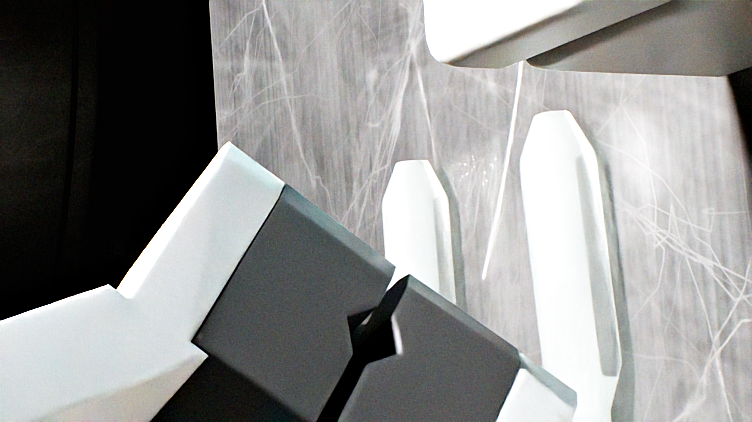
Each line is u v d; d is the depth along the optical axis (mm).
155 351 113
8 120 2194
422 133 338
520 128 309
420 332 124
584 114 292
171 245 118
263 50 400
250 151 406
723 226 262
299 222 124
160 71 2849
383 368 121
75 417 110
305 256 122
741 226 258
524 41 225
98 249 2325
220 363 116
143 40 2912
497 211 316
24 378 107
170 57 2812
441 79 332
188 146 2752
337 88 369
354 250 125
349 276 123
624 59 240
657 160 275
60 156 2233
